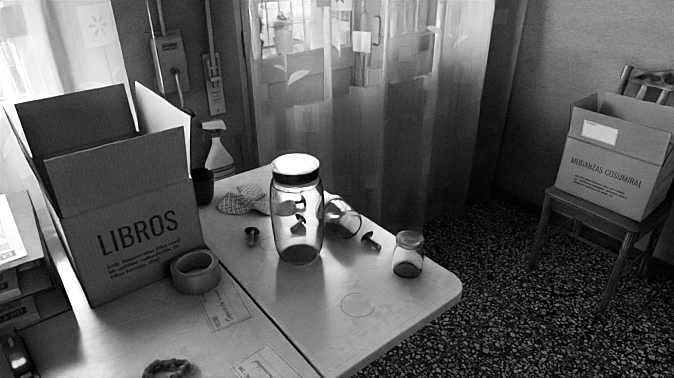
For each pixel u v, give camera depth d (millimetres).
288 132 1642
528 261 2240
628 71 1945
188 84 1444
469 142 2310
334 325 886
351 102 1775
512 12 2175
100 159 798
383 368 1687
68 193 793
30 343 837
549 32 2229
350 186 1968
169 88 1410
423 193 2201
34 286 863
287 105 1825
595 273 2158
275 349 832
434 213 2503
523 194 2643
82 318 895
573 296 2020
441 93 2139
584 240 2100
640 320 1888
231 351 828
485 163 2582
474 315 1923
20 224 921
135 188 877
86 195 818
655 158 1599
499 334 1830
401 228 2345
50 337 851
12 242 863
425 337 1818
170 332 866
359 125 1808
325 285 987
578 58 2158
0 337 810
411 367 1691
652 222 1783
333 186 1965
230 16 1495
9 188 1084
